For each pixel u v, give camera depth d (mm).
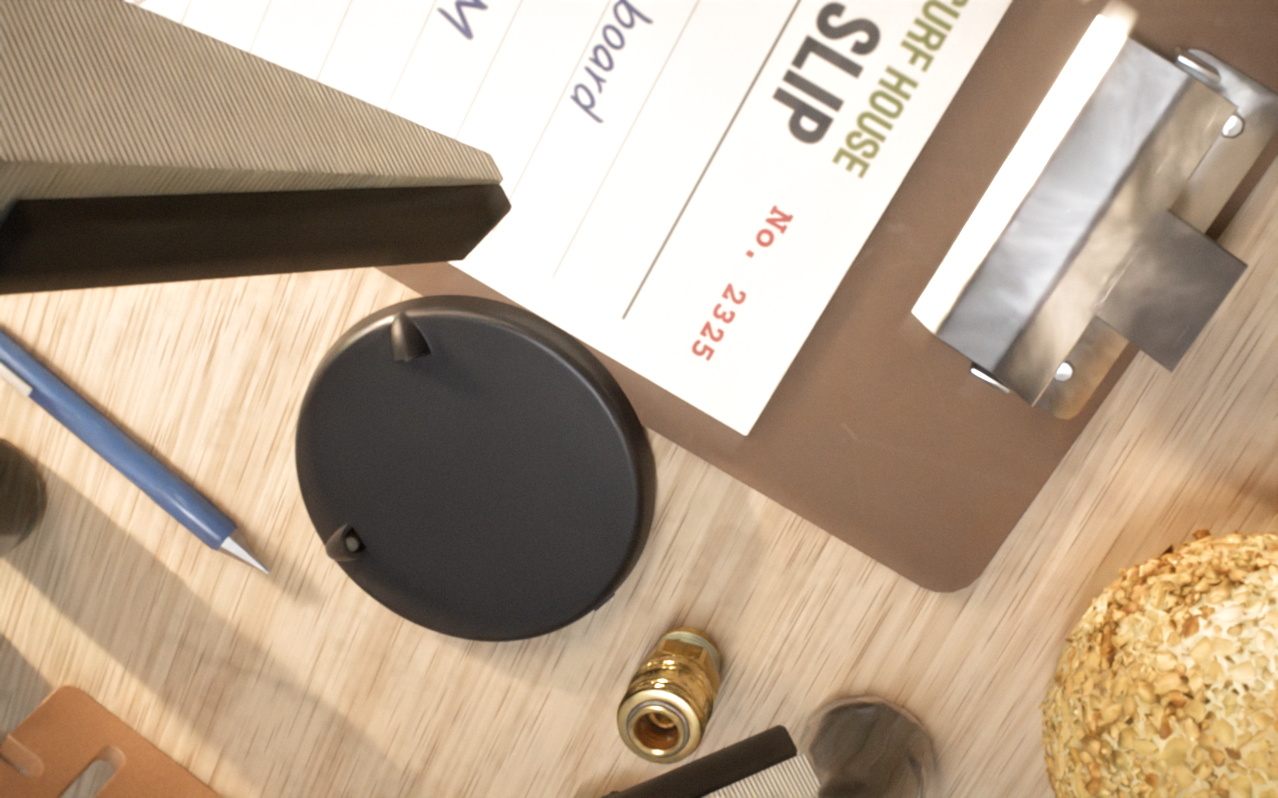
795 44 442
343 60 470
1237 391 454
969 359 463
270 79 96
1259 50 420
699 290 471
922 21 433
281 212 93
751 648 512
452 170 103
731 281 468
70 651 568
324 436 508
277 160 92
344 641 543
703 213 463
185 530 541
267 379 516
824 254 460
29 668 574
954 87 437
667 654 497
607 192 467
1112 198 428
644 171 462
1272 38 418
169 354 520
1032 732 502
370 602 536
